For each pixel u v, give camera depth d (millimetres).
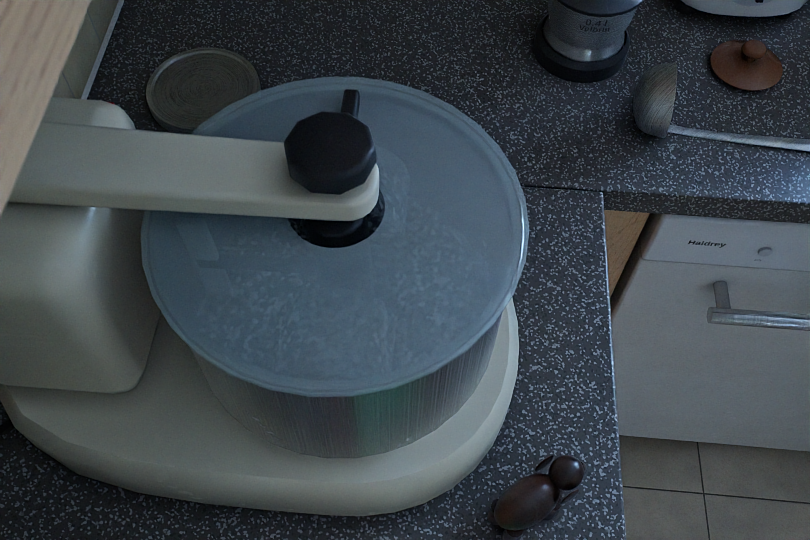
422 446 649
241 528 697
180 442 649
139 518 701
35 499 709
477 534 696
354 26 1029
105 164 523
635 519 1606
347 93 594
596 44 942
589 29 919
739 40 1008
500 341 700
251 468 638
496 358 691
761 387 1348
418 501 674
